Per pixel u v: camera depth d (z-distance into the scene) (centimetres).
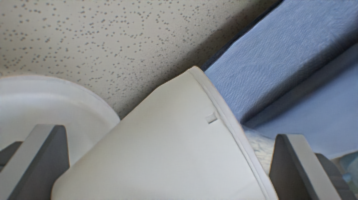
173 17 19.4
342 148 29.3
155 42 20.4
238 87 22.5
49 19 17.0
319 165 9.0
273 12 18.7
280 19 19.1
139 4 18.0
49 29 17.4
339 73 21.6
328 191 8.1
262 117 24.1
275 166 10.6
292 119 23.1
